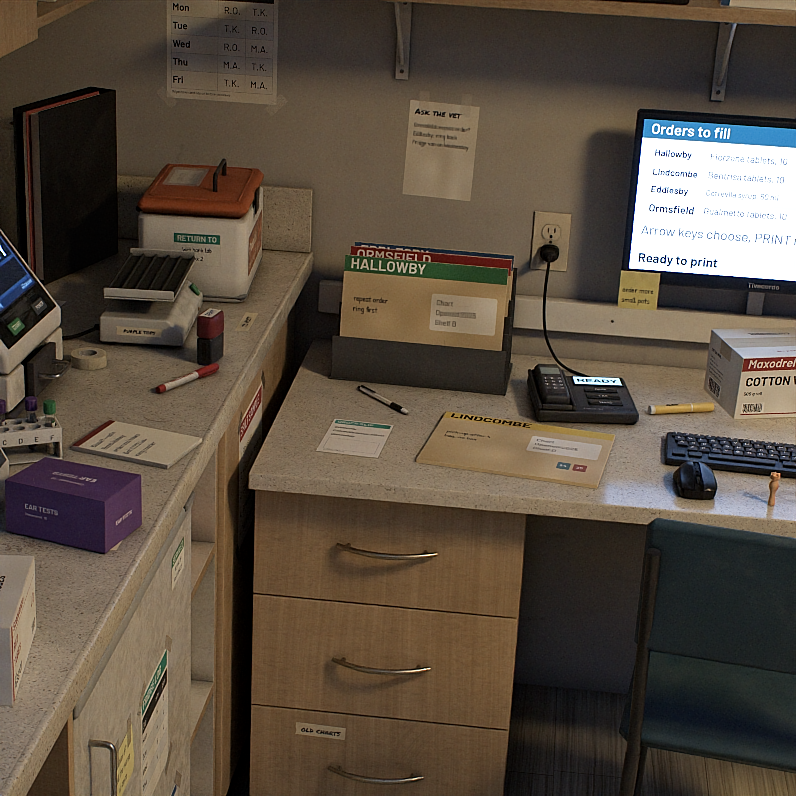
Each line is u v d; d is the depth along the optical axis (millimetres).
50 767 1915
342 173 3204
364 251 3121
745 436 2944
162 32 3146
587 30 3057
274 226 3236
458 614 2810
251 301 2958
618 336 3260
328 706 2902
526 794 3185
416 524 2758
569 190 3167
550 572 3459
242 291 2938
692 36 3041
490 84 3112
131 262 2847
